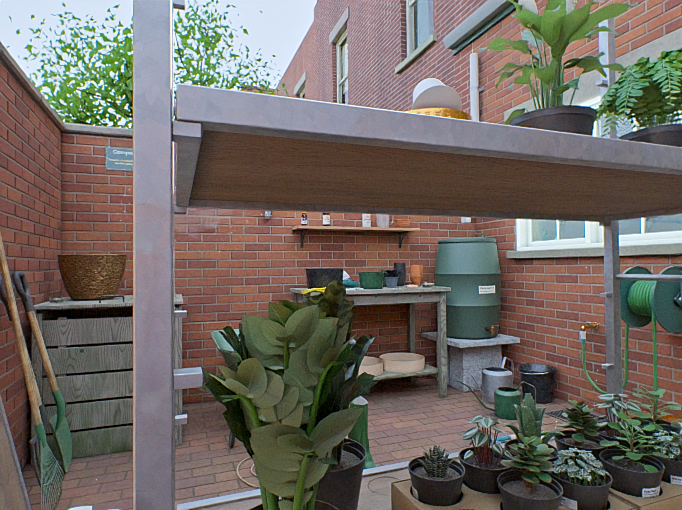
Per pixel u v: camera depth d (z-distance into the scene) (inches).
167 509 13.31
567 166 23.41
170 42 13.64
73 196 122.80
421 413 122.05
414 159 21.51
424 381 155.64
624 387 105.50
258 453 18.69
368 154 20.45
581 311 126.00
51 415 93.89
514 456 30.48
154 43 13.47
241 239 138.81
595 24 31.30
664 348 104.59
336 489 27.85
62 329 94.94
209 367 134.57
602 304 119.92
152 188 13.36
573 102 127.95
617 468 31.29
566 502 29.51
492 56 160.90
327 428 17.99
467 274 141.95
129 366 99.35
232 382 18.39
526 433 34.12
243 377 19.12
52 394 88.07
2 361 80.50
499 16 155.96
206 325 134.51
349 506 28.65
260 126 14.64
